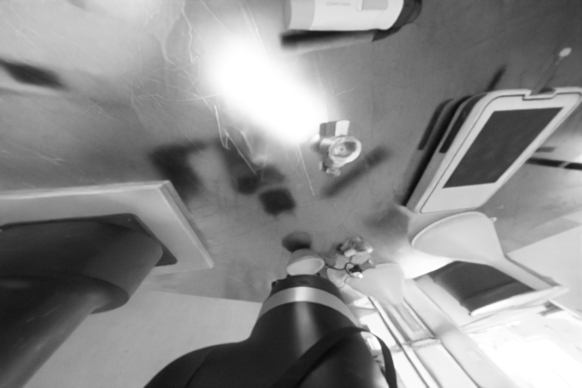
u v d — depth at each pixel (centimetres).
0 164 14.7
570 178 27.0
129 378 72.9
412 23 12.3
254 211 22.4
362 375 6.4
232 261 29.4
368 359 7.7
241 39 11.7
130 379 72.8
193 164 17.0
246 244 26.8
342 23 10.5
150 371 77.8
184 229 21.0
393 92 15.2
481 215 29.1
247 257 29.2
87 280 14.1
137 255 18.0
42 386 60.8
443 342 198.2
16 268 12.0
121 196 16.8
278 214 23.3
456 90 15.8
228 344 9.1
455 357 185.7
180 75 12.5
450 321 204.2
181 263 25.5
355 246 31.7
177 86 12.8
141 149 15.4
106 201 17.0
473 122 15.6
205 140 15.7
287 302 11.2
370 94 15.0
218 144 16.1
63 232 15.7
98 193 16.3
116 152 15.3
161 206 18.3
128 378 72.7
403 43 13.0
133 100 13.0
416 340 192.1
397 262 38.8
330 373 6.1
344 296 49.1
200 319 106.8
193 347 93.5
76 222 17.2
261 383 6.2
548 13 13.0
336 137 14.8
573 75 16.4
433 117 17.2
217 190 19.4
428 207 23.1
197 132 15.1
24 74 11.3
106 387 67.9
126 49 11.2
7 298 11.6
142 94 12.9
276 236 26.5
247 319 124.0
